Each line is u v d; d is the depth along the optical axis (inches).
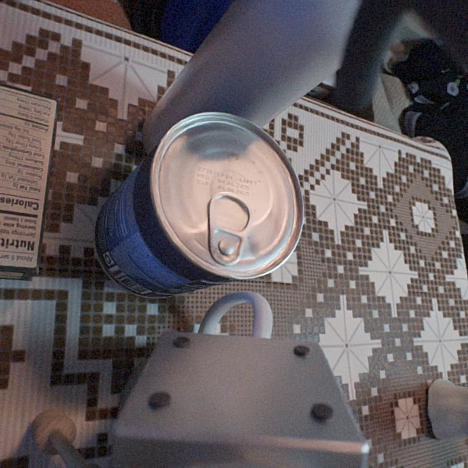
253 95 8.08
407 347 16.24
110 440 9.67
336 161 16.46
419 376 16.25
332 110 17.03
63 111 10.83
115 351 10.22
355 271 15.62
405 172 18.79
